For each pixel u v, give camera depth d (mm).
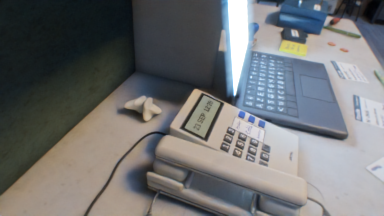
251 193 333
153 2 504
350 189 379
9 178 332
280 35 885
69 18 366
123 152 400
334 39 902
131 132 438
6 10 274
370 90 627
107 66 490
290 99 530
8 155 322
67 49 378
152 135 436
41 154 379
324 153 436
